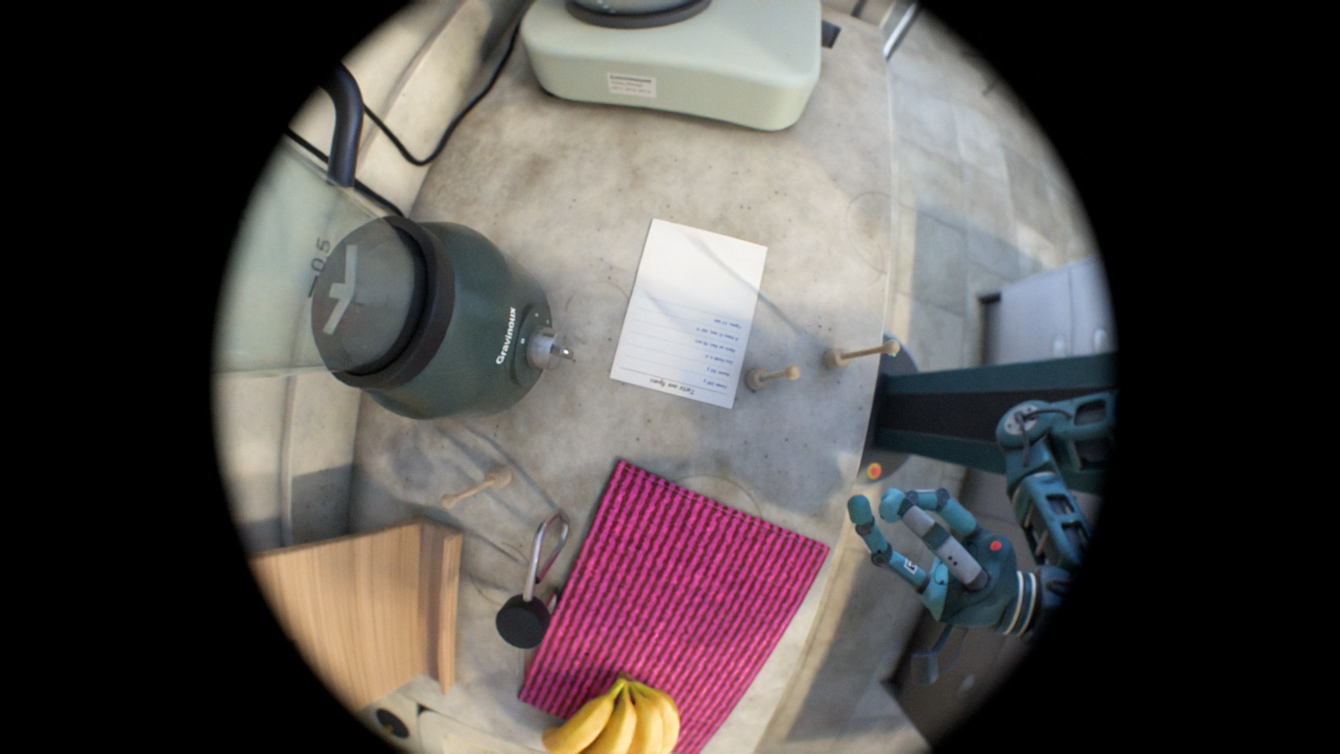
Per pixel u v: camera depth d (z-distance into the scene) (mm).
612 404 355
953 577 223
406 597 314
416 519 336
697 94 319
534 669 338
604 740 260
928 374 815
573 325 359
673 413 355
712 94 315
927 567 1233
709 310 358
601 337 358
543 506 351
